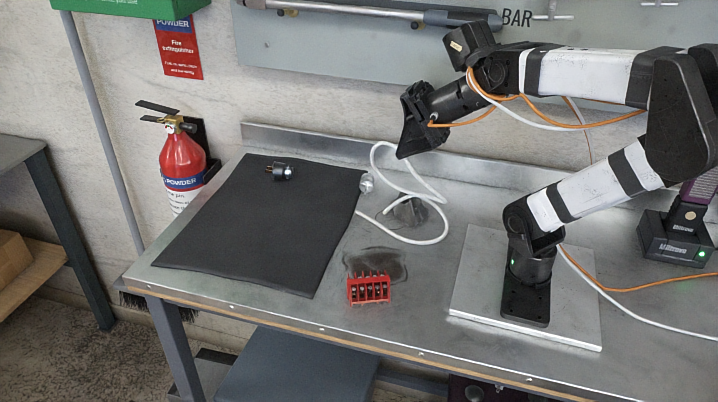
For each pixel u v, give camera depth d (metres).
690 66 0.468
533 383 0.674
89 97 1.164
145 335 1.760
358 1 0.876
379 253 0.858
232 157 1.108
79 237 1.553
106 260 1.632
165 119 1.078
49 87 1.255
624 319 0.745
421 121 0.781
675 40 0.770
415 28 0.817
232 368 1.135
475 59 0.697
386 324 0.734
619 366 0.678
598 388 0.650
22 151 1.313
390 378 1.467
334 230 0.902
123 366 1.656
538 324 0.713
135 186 1.379
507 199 0.989
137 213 1.445
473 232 0.887
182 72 1.108
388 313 0.751
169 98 1.166
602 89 0.558
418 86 0.779
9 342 1.727
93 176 1.406
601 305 0.767
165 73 1.123
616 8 0.768
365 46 0.921
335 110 1.057
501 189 1.017
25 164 1.463
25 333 1.760
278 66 0.997
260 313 0.758
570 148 0.957
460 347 0.702
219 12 1.002
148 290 0.810
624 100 0.538
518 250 0.735
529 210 0.702
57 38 1.157
